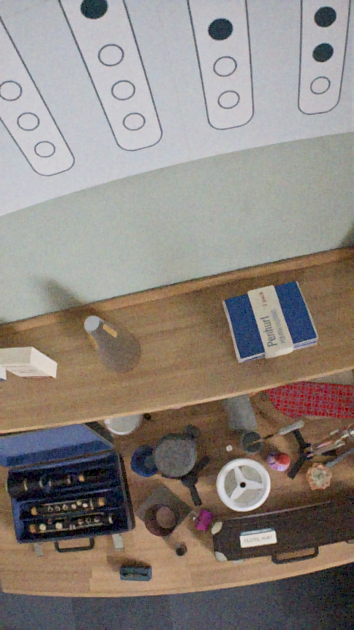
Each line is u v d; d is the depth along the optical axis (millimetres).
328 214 520
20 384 641
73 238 490
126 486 942
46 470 1013
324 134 377
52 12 226
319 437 926
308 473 871
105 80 292
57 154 357
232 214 495
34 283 570
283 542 784
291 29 263
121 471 942
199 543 868
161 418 1031
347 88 322
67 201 427
